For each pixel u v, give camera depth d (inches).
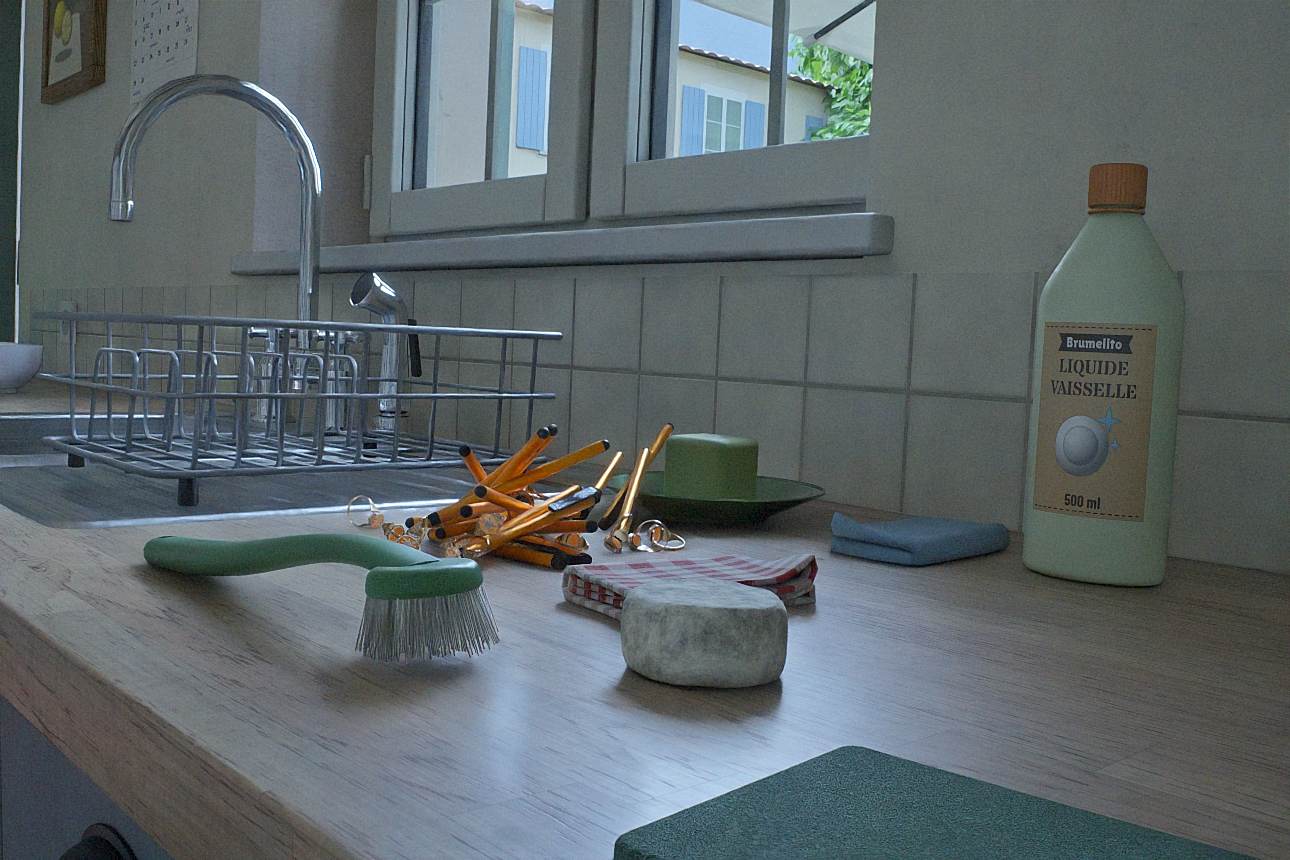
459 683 16.17
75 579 21.38
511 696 15.69
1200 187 28.88
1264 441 27.81
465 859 10.70
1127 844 10.71
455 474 41.72
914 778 12.25
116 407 64.24
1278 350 27.54
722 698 16.02
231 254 68.44
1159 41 29.54
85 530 26.40
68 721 16.70
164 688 15.26
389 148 69.48
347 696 15.34
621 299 44.69
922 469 34.96
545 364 48.16
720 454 31.84
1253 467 28.01
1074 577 25.47
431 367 54.41
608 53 54.97
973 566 26.94
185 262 75.95
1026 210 32.40
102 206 87.82
